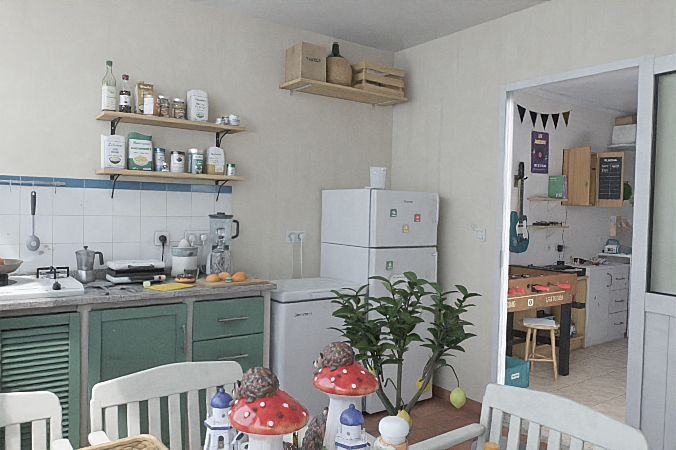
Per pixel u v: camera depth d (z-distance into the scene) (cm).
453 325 180.2
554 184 534.2
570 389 398.2
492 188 338.5
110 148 283.5
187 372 172.3
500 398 162.3
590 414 140.7
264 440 96.2
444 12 327.7
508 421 333.5
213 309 272.6
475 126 349.8
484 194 343.7
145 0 303.8
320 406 310.8
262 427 92.4
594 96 550.0
